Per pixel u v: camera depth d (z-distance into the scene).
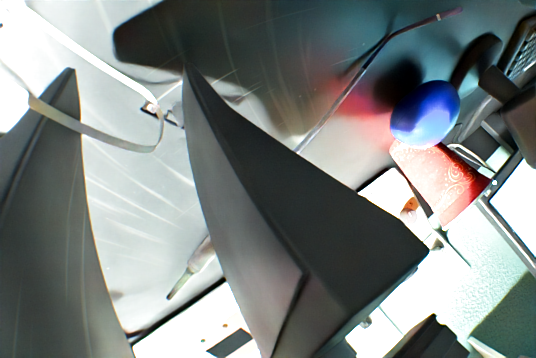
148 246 0.110
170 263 0.137
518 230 0.419
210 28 0.068
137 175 0.080
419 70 0.199
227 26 0.072
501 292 0.519
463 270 0.534
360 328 0.446
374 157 0.279
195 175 0.060
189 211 0.121
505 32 0.276
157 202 0.098
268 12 0.079
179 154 0.092
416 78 0.206
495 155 0.722
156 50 0.058
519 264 0.559
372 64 0.150
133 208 0.087
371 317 0.460
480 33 0.226
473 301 0.503
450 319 0.478
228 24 0.072
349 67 0.137
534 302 0.510
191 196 0.115
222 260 0.060
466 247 0.569
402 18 0.135
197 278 0.183
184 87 0.058
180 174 0.100
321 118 0.155
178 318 0.183
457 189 0.245
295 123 0.140
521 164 0.488
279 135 0.137
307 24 0.096
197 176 0.059
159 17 0.052
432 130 0.195
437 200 0.257
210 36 0.070
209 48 0.073
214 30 0.069
